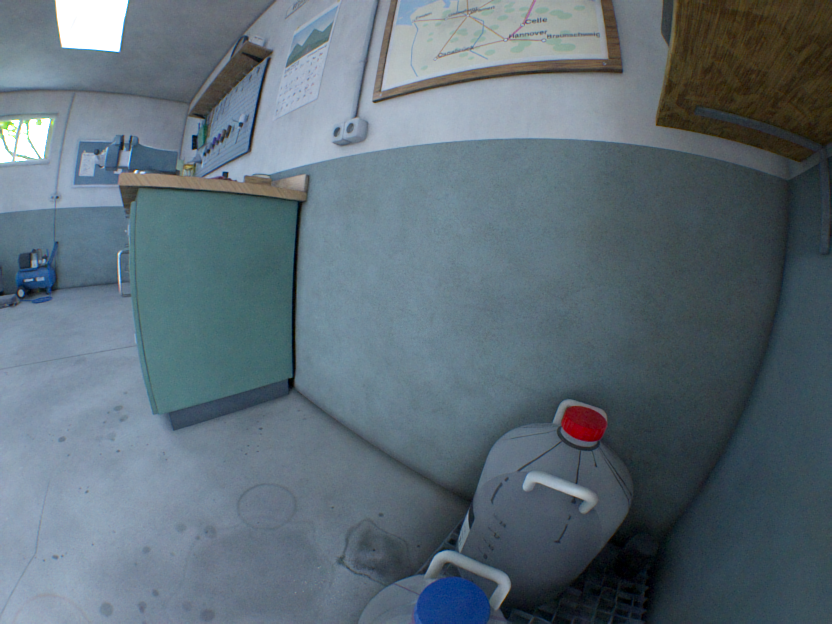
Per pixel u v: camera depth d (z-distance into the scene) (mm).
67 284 2070
